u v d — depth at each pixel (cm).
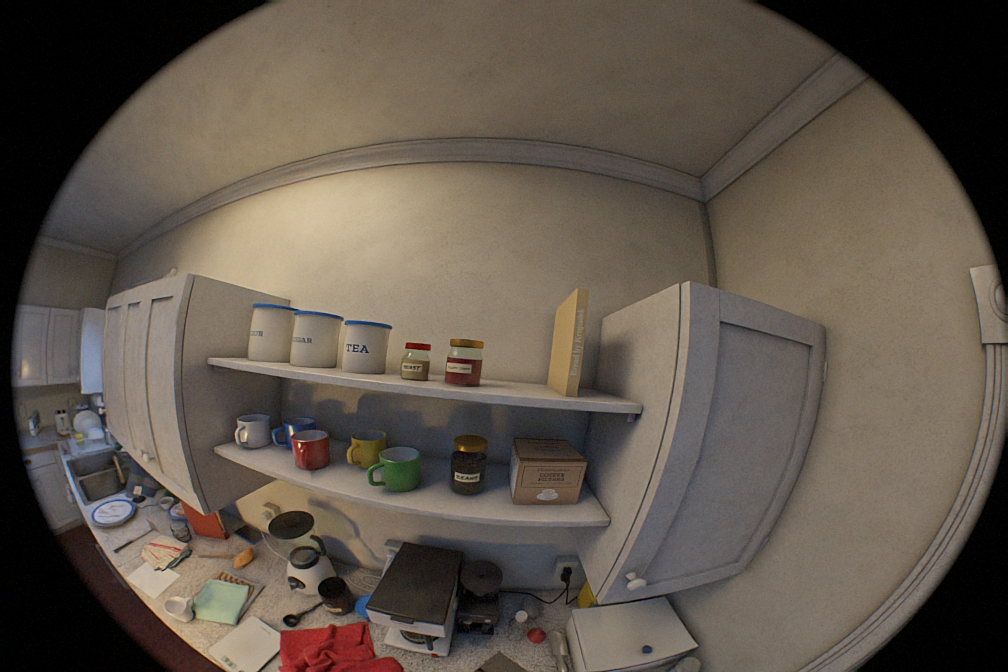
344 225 56.4
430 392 34.4
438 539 60.2
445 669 25.9
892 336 13.8
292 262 56.4
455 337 58.2
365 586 51.6
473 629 39.1
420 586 39.3
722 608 27.0
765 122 20.3
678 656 22.2
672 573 29.1
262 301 46.9
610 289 58.3
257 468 34.4
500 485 47.6
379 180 55.9
